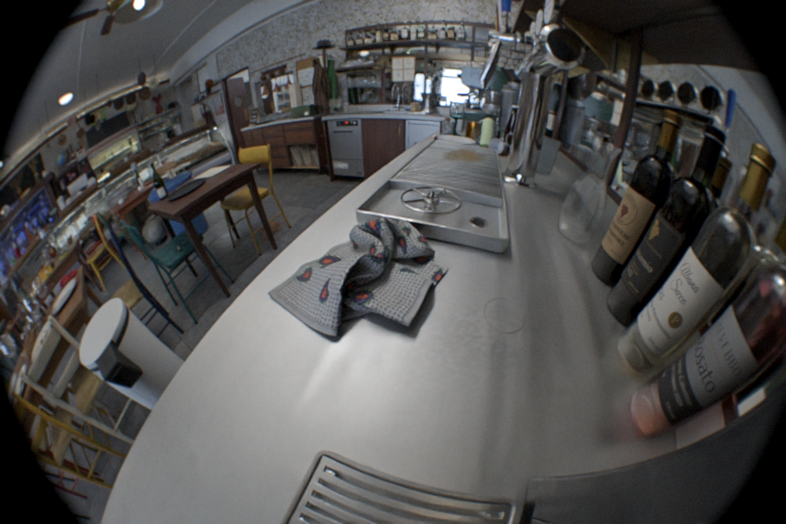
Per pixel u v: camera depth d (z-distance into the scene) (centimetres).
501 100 105.2
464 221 40.9
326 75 215.8
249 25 184.0
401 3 157.1
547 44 22.6
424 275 30.6
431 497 10.9
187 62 233.8
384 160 251.4
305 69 243.6
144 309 120.0
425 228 36.4
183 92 312.1
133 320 49.6
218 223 221.8
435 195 42.2
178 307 127.2
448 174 54.2
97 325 34.3
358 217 39.5
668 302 12.9
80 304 33.3
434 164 60.6
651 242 17.4
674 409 7.9
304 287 28.6
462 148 78.1
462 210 44.1
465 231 34.2
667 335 12.5
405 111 244.7
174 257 101.3
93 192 134.1
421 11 160.6
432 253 33.6
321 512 10.2
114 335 36.3
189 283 147.2
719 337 5.3
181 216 91.5
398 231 31.5
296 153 311.8
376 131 230.4
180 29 122.6
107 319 37.9
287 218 220.8
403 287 26.8
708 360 5.9
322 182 293.3
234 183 123.0
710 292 7.6
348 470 12.4
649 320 15.4
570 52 21.6
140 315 114.5
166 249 108.0
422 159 64.2
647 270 18.2
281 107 537.3
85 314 37.1
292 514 9.2
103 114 135.9
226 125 346.5
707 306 8.0
